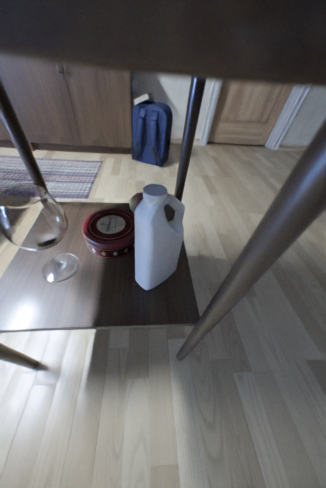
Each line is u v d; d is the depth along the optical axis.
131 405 0.519
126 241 0.455
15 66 1.236
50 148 1.666
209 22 0.056
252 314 0.733
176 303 0.411
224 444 0.483
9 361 0.458
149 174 1.497
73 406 0.510
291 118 1.943
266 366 0.611
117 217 0.509
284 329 0.701
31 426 0.481
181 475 0.444
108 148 1.697
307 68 0.065
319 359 0.639
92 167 1.504
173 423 0.501
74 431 0.479
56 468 0.439
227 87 1.800
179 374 0.578
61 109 1.410
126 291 0.422
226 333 0.675
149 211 0.273
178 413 0.515
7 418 0.489
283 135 2.055
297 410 0.542
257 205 1.297
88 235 0.454
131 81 1.403
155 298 0.416
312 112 1.929
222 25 0.057
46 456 0.450
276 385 0.577
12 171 1.365
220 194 1.362
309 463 0.475
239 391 0.559
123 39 0.057
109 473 0.439
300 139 2.118
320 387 0.585
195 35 0.058
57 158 1.583
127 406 0.517
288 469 0.465
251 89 1.835
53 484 0.424
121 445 0.468
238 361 0.614
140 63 0.062
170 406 0.524
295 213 0.143
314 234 1.117
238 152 2.020
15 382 0.538
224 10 0.055
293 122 1.983
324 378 0.602
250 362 0.615
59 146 1.658
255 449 0.482
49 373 0.556
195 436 0.488
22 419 0.489
